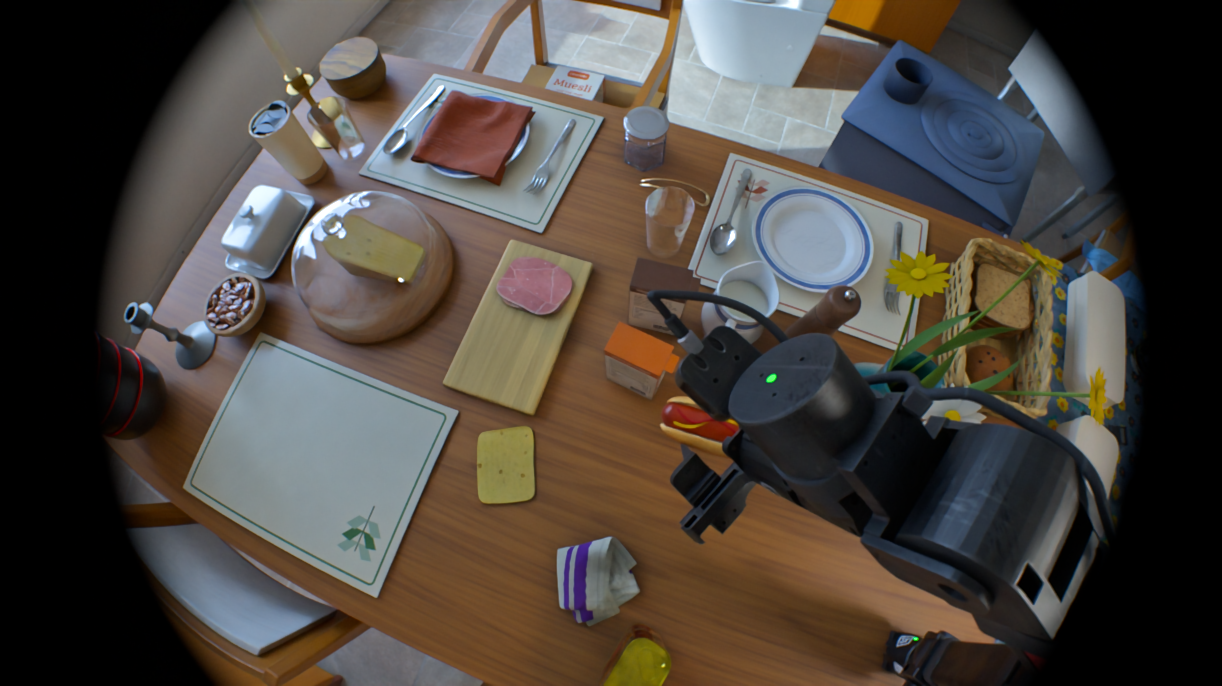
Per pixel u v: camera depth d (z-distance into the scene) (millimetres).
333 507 628
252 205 730
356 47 848
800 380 206
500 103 843
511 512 635
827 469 206
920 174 1212
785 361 228
